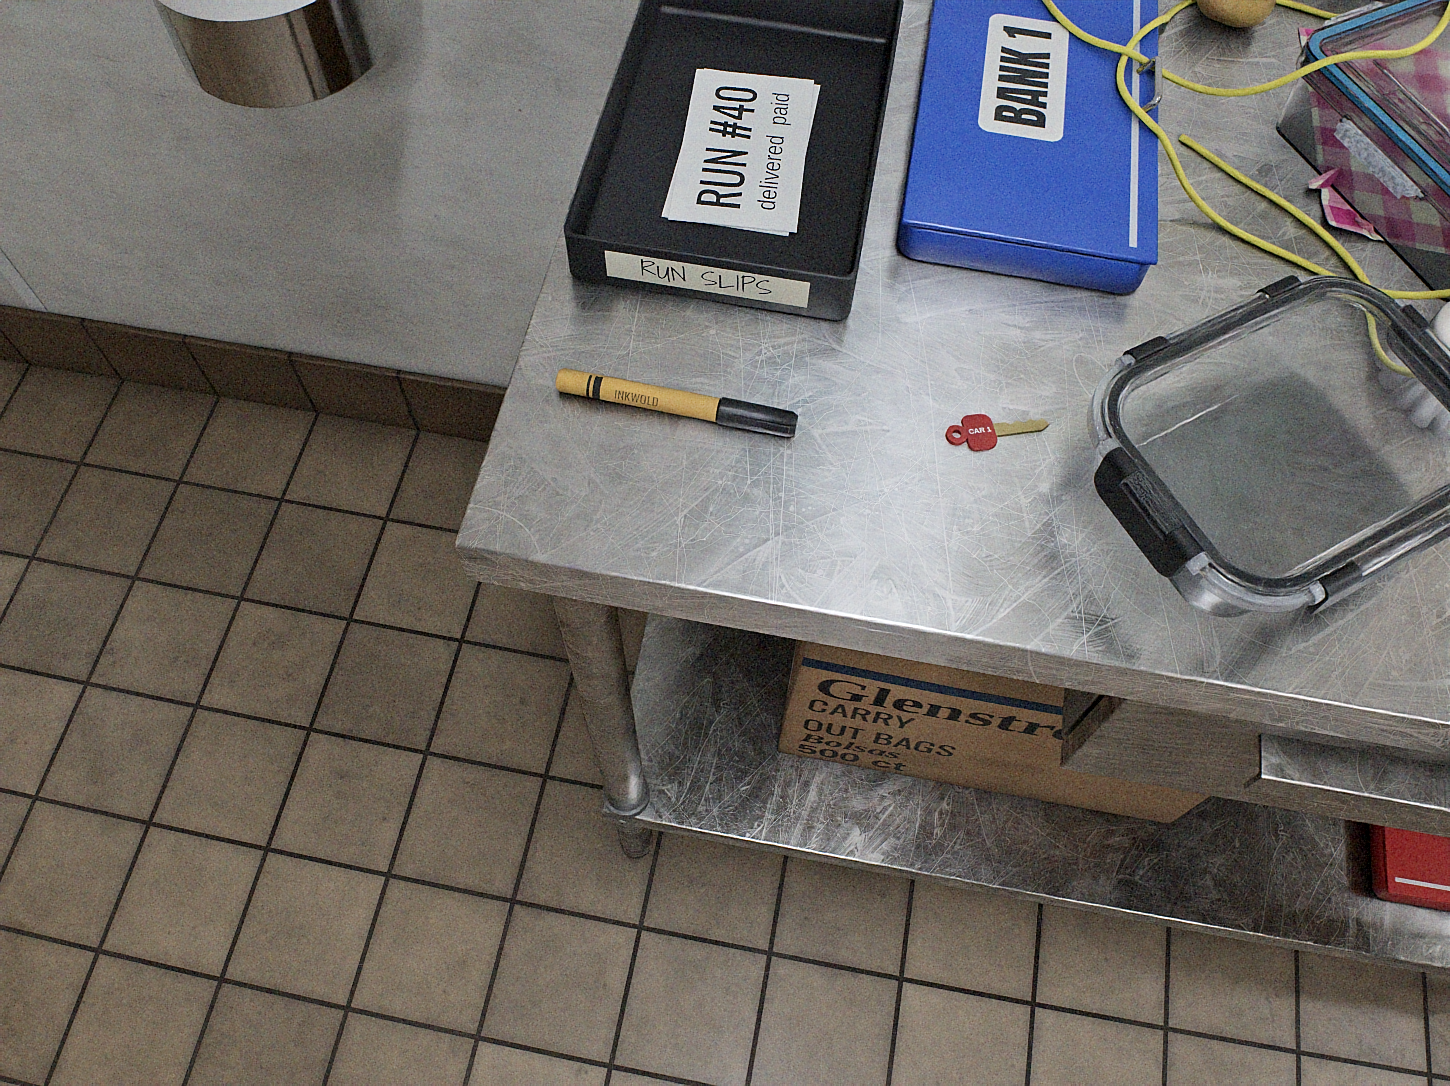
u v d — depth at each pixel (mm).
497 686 1521
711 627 1294
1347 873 1177
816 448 640
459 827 1434
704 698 1255
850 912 1395
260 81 893
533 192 1225
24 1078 1289
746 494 626
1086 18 758
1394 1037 1334
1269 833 1196
